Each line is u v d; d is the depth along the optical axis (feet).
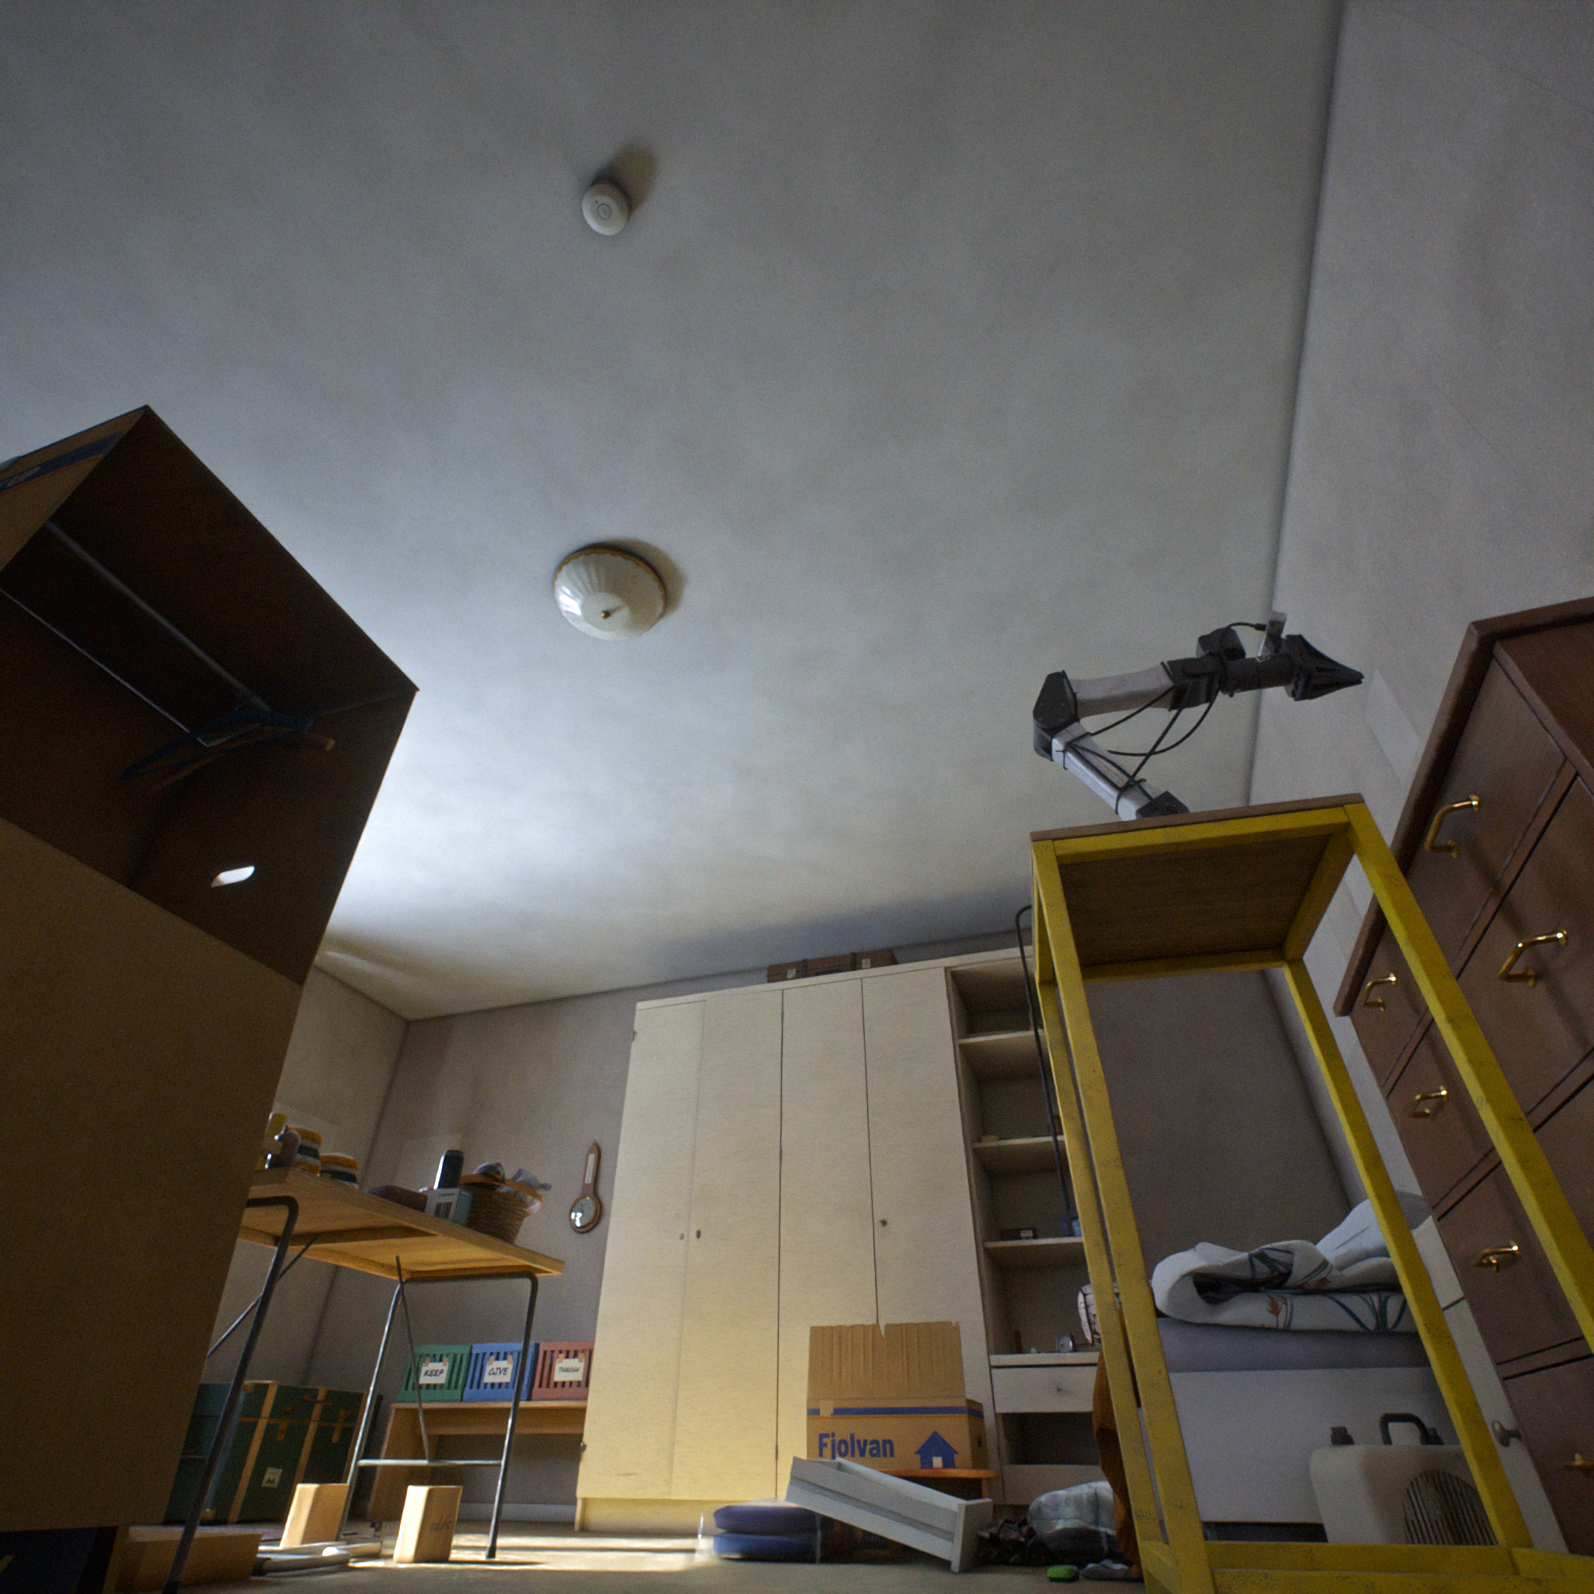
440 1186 8.295
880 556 9.365
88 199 6.724
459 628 10.200
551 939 16.221
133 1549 5.540
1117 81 6.126
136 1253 3.060
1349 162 6.129
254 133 6.387
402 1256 9.028
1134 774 4.370
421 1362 13.464
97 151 6.475
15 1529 2.506
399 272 7.142
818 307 7.348
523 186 6.655
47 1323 2.740
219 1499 11.425
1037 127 6.343
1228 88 6.151
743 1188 12.657
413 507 8.909
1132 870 3.912
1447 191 5.092
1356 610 7.606
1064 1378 10.166
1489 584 5.514
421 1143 17.242
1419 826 3.609
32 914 3.074
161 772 5.456
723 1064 13.908
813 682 10.878
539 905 15.240
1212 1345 6.203
